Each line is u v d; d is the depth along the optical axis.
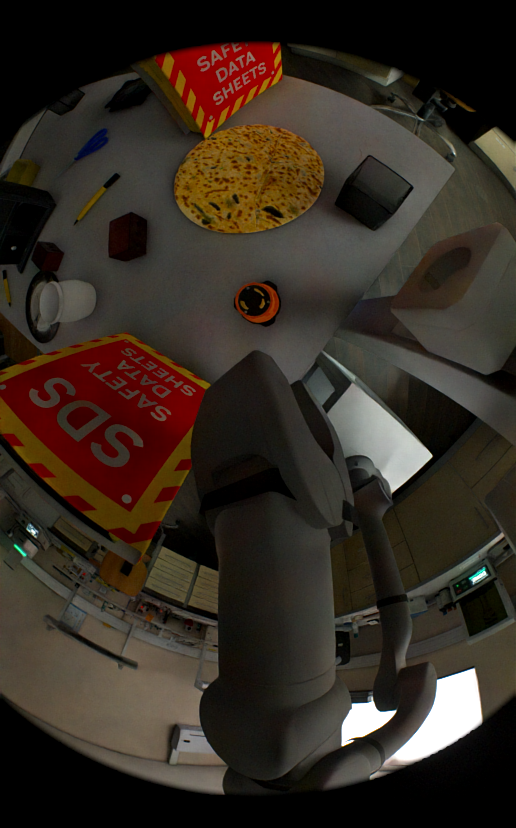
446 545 0.801
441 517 0.941
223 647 0.066
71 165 0.147
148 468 0.187
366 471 0.440
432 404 1.113
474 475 0.861
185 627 1.596
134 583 1.142
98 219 0.244
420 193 0.168
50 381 0.173
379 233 0.231
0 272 0.275
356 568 1.282
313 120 0.123
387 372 1.079
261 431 0.107
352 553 1.417
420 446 0.425
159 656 1.181
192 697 0.905
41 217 0.202
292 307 0.315
